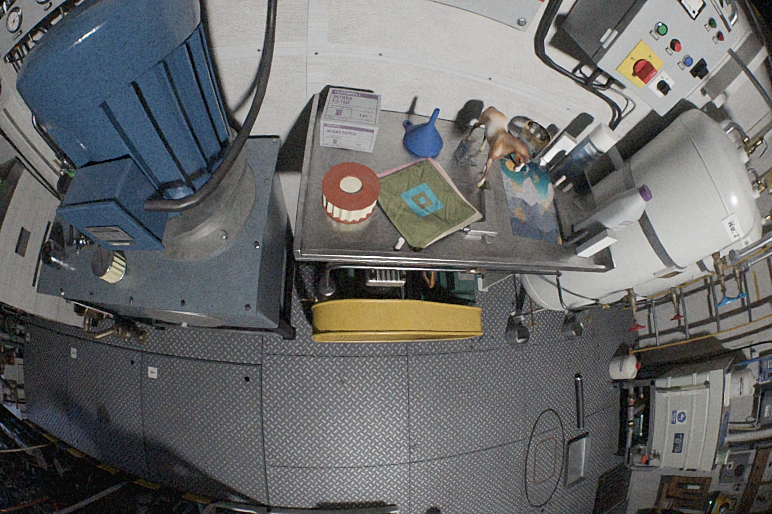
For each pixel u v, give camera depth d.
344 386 1.250
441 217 0.534
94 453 0.809
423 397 1.292
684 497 0.650
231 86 0.510
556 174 0.667
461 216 0.542
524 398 1.367
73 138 0.189
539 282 1.036
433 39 0.435
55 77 0.089
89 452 0.797
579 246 0.580
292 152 0.767
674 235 0.465
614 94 0.467
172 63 0.219
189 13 0.179
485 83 0.531
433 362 1.353
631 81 0.294
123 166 0.239
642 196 0.401
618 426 1.399
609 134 0.487
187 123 0.308
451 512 1.108
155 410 1.021
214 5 0.304
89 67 0.115
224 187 0.465
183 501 1.136
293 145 0.739
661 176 0.457
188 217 0.436
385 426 1.220
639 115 0.500
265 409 1.151
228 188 0.466
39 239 0.589
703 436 0.625
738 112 0.242
